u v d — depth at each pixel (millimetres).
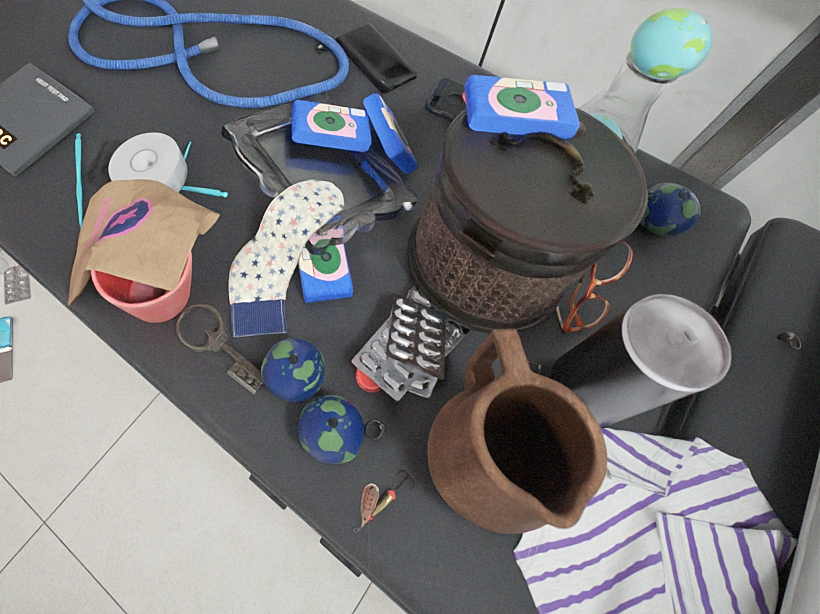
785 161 826
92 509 1220
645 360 490
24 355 1391
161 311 645
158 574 1160
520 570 563
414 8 1065
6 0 994
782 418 625
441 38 1074
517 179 554
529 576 559
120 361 1384
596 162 570
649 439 615
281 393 605
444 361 618
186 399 651
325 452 567
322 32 931
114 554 1178
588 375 566
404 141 784
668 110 884
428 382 634
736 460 601
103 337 700
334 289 690
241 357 662
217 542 1189
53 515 1215
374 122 788
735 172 882
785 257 724
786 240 737
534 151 576
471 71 906
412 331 636
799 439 614
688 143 900
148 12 976
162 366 669
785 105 771
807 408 630
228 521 1208
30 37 948
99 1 973
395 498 596
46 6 987
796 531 572
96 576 1159
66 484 1245
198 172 809
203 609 1130
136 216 662
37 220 769
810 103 752
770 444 612
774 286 704
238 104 833
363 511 586
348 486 602
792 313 685
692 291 714
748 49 756
